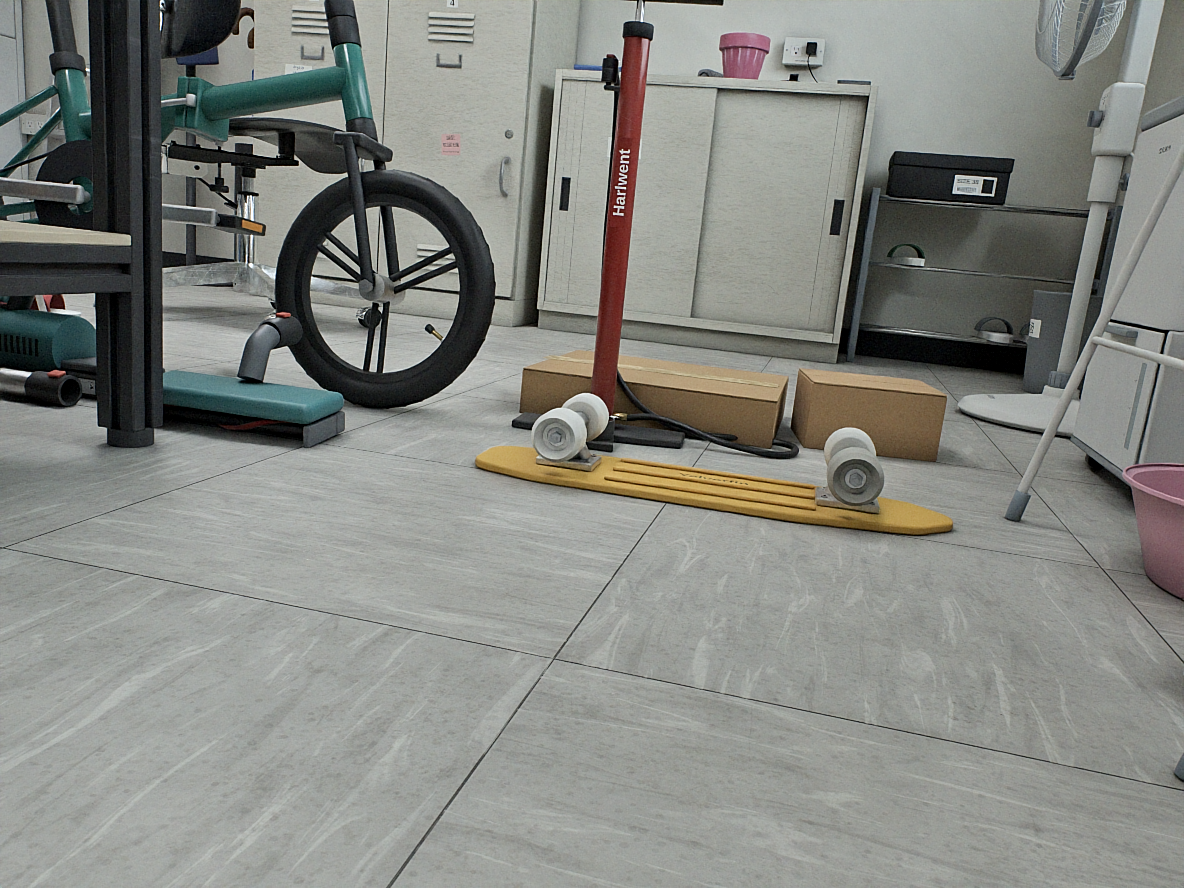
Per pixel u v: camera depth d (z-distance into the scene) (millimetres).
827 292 2628
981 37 2755
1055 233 2797
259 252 2969
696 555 870
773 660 660
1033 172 2783
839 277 2613
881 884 433
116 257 980
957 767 541
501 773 490
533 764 501
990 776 535
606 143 2690
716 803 482
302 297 1415
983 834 479
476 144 2730
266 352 1206
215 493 917
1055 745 579
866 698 616
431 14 2691
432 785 474
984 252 2854
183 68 3413
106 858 401
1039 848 473
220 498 903
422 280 1376
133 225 997
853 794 503
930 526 1012
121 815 430
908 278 2922
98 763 467
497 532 881
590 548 861
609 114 2673
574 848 436
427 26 2704
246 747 492
